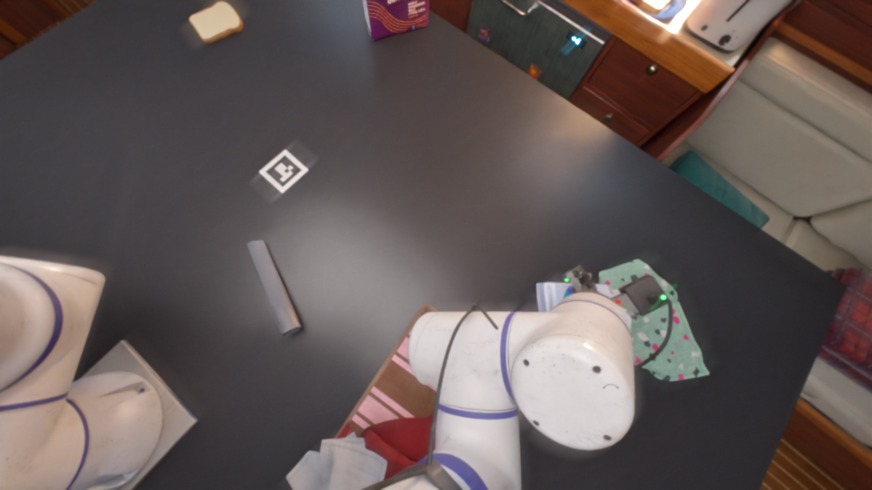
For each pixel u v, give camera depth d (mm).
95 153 697
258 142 717
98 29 795
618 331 310
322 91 762
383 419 562
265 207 674
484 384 336
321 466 531
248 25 813
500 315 362
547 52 1068
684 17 857
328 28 818
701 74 812
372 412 565
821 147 967
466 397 336
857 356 947
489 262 654
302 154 712
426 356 378
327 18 828
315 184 692
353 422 560
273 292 600
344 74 778
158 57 776
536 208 692
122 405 499
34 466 376
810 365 615
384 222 672
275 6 834
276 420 561
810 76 879
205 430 553
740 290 653
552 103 772
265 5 834
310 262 643
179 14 817
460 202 690
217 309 611
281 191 685
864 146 889
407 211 681
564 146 739
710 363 610
